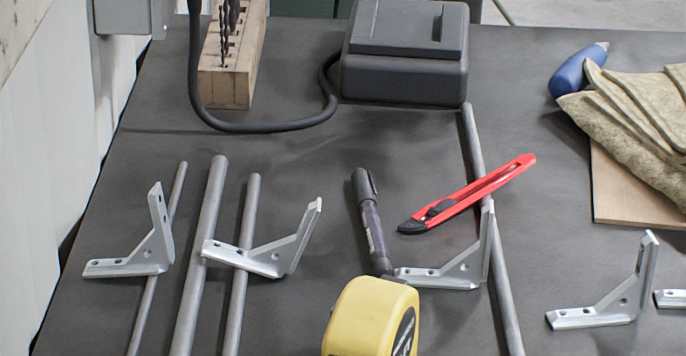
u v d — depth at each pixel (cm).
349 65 103.4
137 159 95.7
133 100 104.2
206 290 81.2
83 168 88.9
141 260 81.4
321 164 96.0
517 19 350.3
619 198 92.4
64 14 81.7
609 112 100.0
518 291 82.4
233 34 107.7
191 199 90.9
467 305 80.8
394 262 84.8
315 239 86.9
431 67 103.1
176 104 103.8
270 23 119.0
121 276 81.6
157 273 81.3
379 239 85.0
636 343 78.0
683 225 89.5
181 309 77.5
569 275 84.2
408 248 86.4
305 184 93.3
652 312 80.9
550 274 84.2
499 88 108.6
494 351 76.8
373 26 106.8
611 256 86.4
